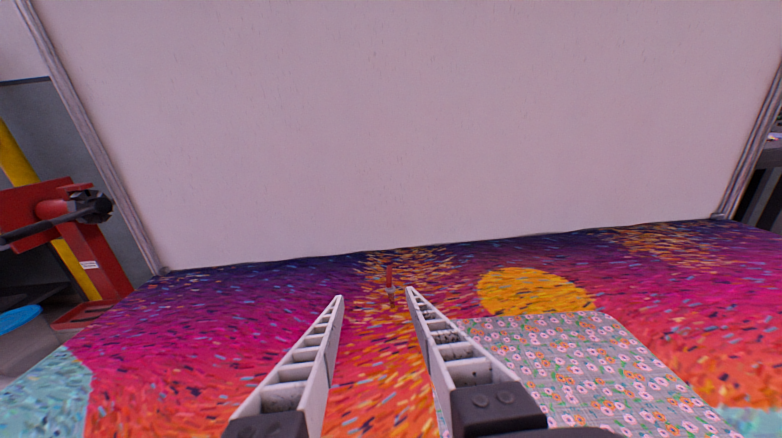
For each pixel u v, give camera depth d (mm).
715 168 722
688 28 595
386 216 759
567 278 594
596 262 637
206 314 605
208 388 433
